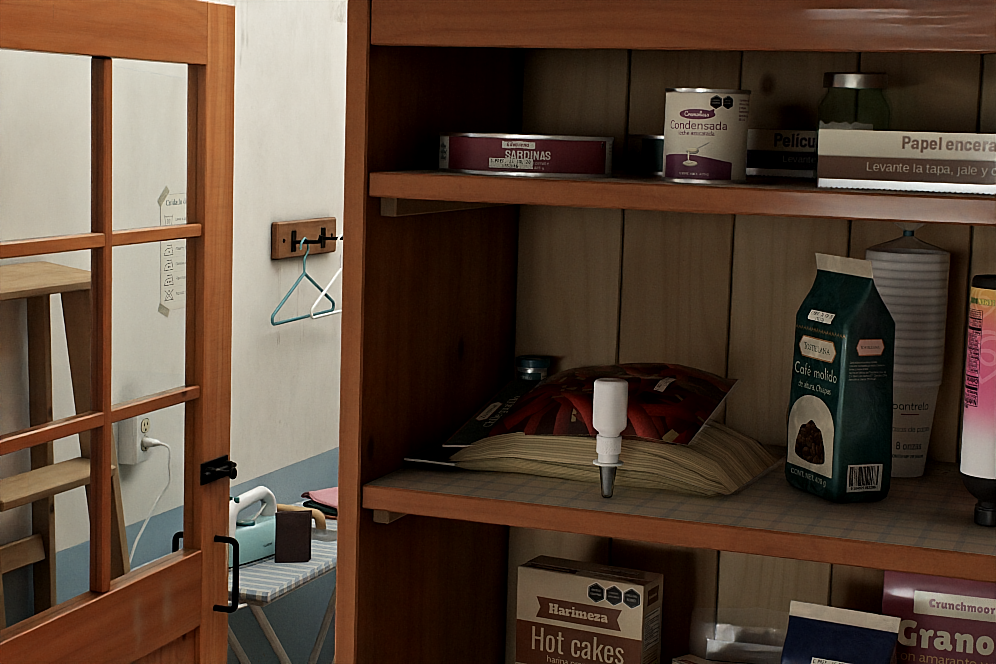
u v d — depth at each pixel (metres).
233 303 4.058
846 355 1.526
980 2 1.336
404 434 1.652
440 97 1.676
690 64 1.815
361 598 1.586
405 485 1.570
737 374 1.830
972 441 1.463
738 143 1.497
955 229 1.737
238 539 3.661
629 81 1.842
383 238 1.576
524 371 1.862
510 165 1.543
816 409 1.565
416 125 1.627
